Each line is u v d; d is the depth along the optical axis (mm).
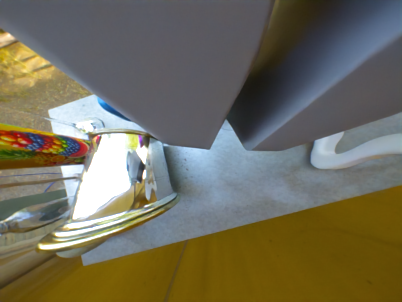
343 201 394
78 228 60
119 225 63
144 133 109
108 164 81
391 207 313
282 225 362
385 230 257
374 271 194
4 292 433
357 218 309
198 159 162
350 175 138
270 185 146
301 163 147
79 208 68
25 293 396
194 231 146
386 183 133
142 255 417
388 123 144
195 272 285
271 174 148
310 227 323
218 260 301
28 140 98
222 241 365
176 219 151
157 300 248
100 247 156
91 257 155
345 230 284
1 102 1295
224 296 219
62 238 57
